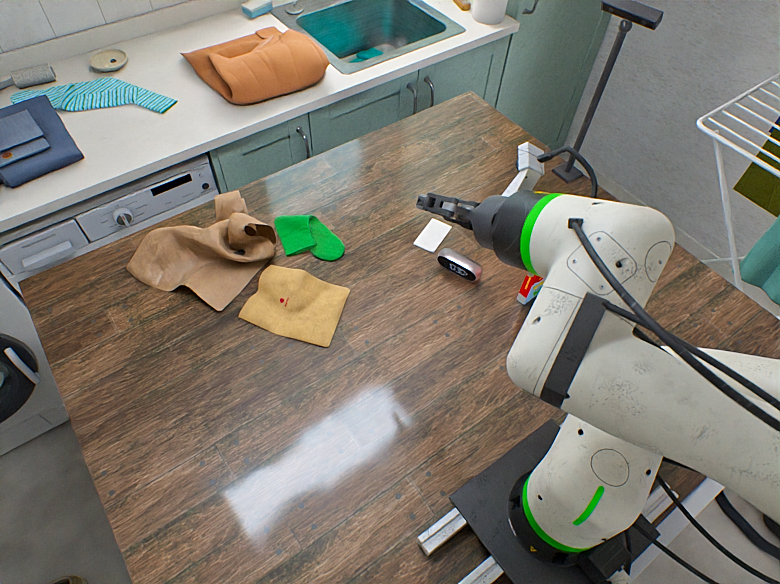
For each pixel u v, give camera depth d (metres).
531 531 0.809
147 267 1.173
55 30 1.544
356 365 1.072
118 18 1.622
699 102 2.029
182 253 1.196
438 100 1.879
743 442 0.467
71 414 0.995
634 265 0.523
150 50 1.642
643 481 0.677
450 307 1.163
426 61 1.664
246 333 1.111
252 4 1.769
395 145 1.489
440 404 1.026
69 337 1.094
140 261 1.180
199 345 1.091
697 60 1.963
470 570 0.855
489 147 1.494
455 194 1.376
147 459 0.949
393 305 1.163
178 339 1.098
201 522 0.888
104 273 1.195
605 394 0.510
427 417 1.010
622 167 2.458
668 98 2.123
